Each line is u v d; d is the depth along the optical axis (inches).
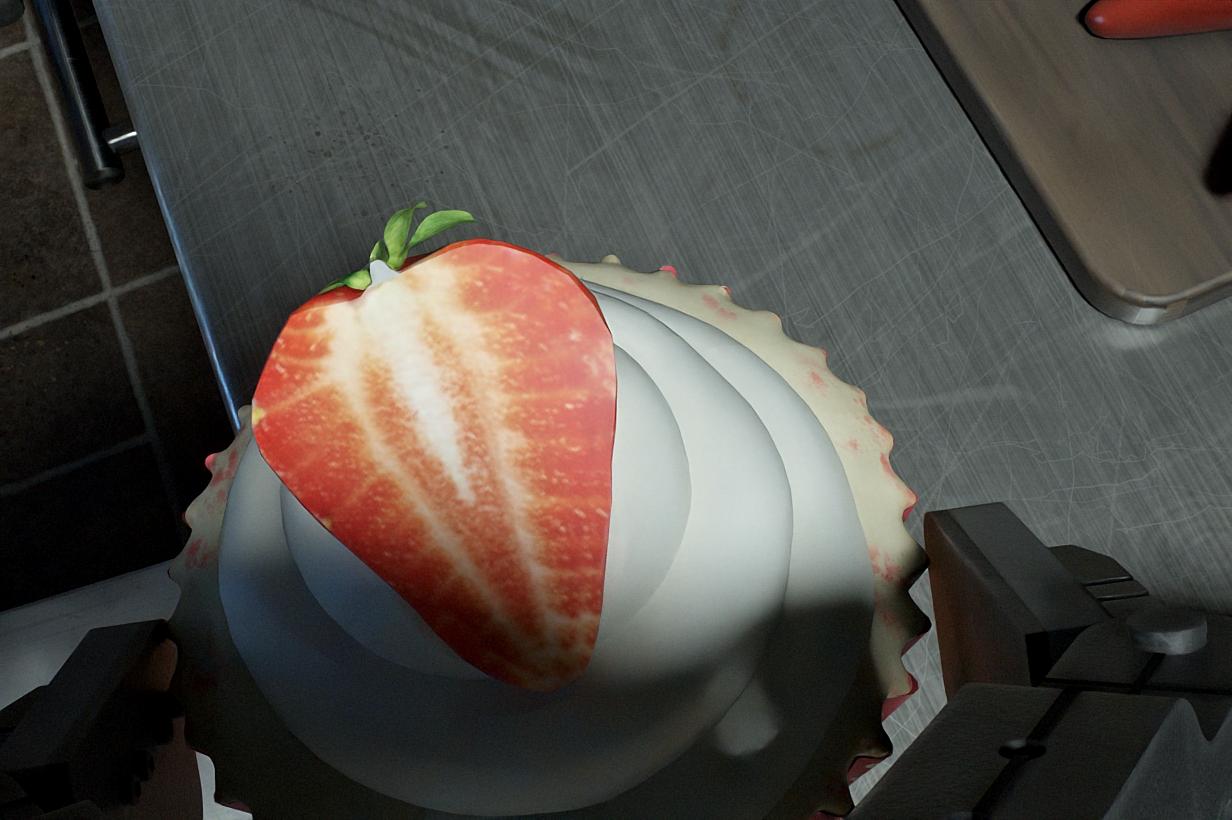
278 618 5.96
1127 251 18.58
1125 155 19.03
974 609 5.85
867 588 6.16
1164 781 3.86
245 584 6.08
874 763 6.09
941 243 19.54
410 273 5.44
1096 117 19.26
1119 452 18.35
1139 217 18.72
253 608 6.03
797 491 6.18
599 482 5.43
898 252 19.56
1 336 60.16
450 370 5.45
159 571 22.14
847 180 19.99
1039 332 18.98
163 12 22.07
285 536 6.13
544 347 5.41
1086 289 18.86
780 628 5.96
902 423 18.75
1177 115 19.15
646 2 21.28
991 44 19.78
